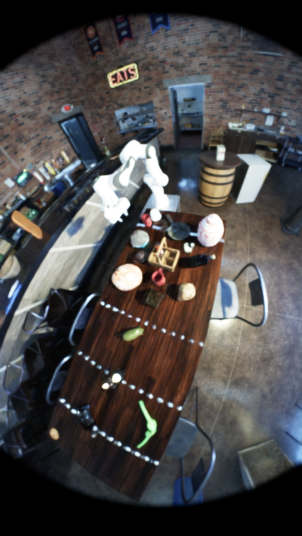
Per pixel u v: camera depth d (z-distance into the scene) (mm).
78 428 495
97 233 2144
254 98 1983
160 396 583
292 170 2768
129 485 279
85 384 653
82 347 781
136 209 2737
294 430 624
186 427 615
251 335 1325
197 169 3209
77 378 675
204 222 843
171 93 2598
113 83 2461
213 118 2895
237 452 673
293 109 1729
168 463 721
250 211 2220
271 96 1748
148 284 938
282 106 1816
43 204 3008
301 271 1525
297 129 2077
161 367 667
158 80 2286
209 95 2347
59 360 1042
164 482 576
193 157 3640
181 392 580
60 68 1575
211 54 1404
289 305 1367
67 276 1738
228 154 1715
